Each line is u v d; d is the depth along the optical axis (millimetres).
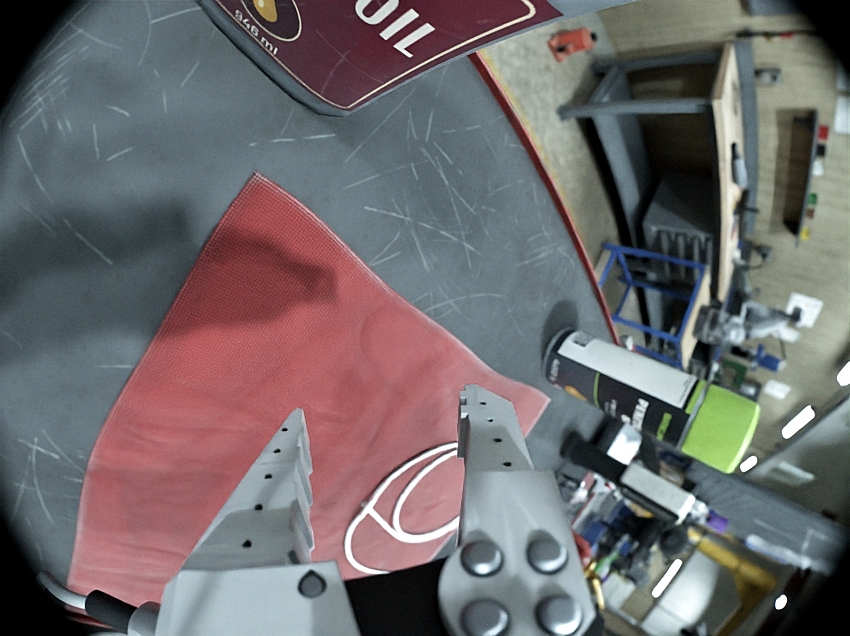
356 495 240
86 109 84
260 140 139
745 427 181
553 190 267
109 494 126
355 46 84
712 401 209
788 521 478
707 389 221
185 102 112
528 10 52
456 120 199
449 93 189
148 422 137
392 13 65
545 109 1554
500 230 249
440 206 212
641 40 1372
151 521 145
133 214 113
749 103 1181
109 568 127
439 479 295
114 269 114
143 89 98
